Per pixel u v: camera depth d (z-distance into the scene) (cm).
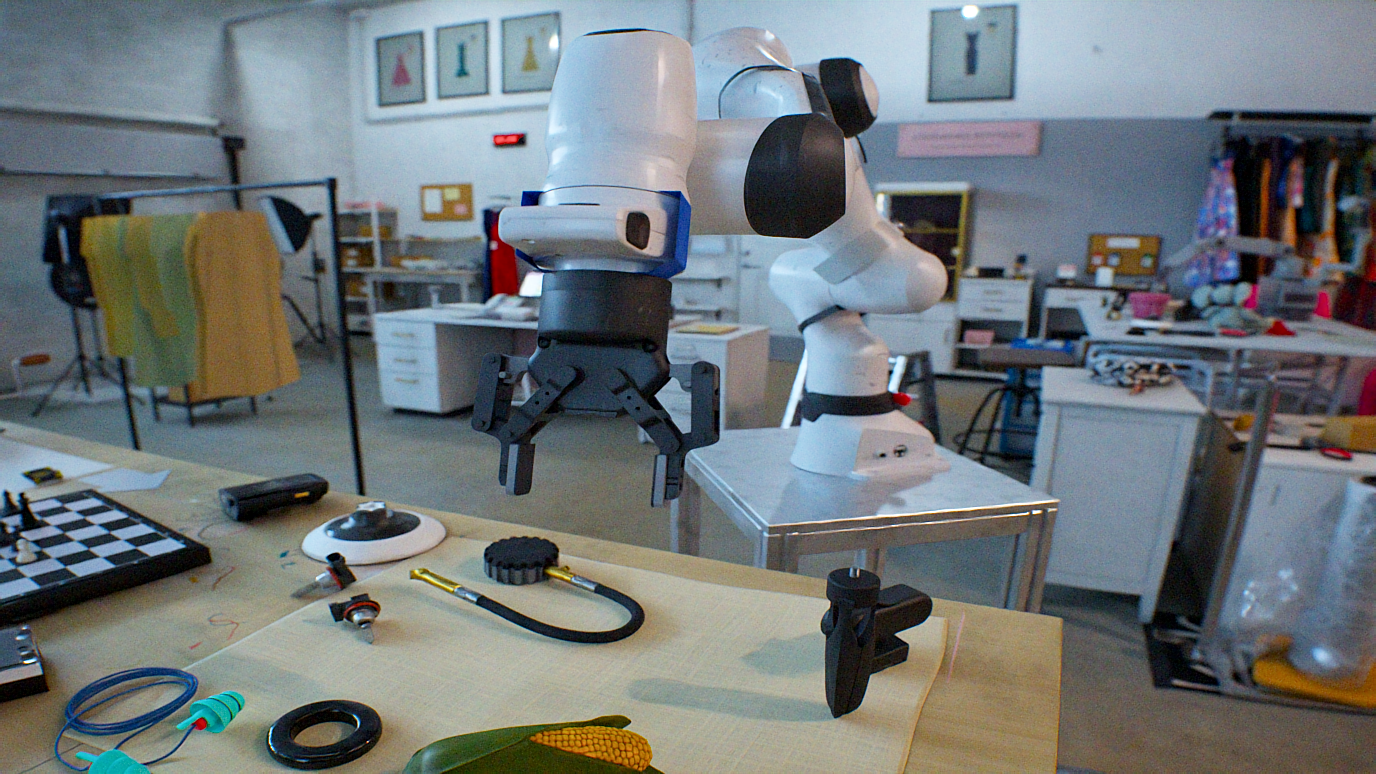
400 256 819.1
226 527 90.7
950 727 53.6
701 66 66.9
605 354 45.9
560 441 417.5
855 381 109.0
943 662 62.5
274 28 719.1
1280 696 172.4
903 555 269.5
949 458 120.3
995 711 55.4
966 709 55.8
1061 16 541.3
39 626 64.9
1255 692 175.1
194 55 652.3
